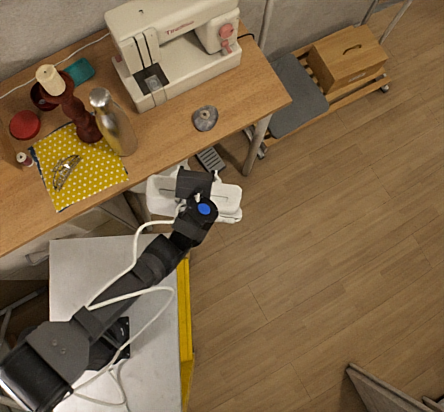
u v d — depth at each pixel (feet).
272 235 5.429
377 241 5.468
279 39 5.185
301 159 5.668
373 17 6.222
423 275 5.394
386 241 5.473
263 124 3.670
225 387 5.010
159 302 2.782
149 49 2.477
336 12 5.257
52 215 2.917
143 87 2.883
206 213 2.047
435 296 5.340
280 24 4.811
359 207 5.557
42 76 2.141
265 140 5.317
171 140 3.070
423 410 3.162
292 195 5.555
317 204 5.542
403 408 3.405
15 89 3.103
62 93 2.328
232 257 5.347
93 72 3.115
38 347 1.404
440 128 5.862
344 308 5.267
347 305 5.276
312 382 5.059
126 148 2.838
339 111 5.842
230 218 2.348
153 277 1.888
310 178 5.616
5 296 5.125
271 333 5.167
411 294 5.335
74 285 2.783
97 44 3.216
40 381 1.338
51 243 2.836
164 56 2.945
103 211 3.322
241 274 5.306
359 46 5.137
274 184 5.578
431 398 5.054
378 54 5.172
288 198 5.544
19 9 2.579
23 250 3.065
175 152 3.051
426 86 6.001
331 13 5.213
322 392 5.036
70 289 2.777
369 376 4.371
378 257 5.423
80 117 2.735
